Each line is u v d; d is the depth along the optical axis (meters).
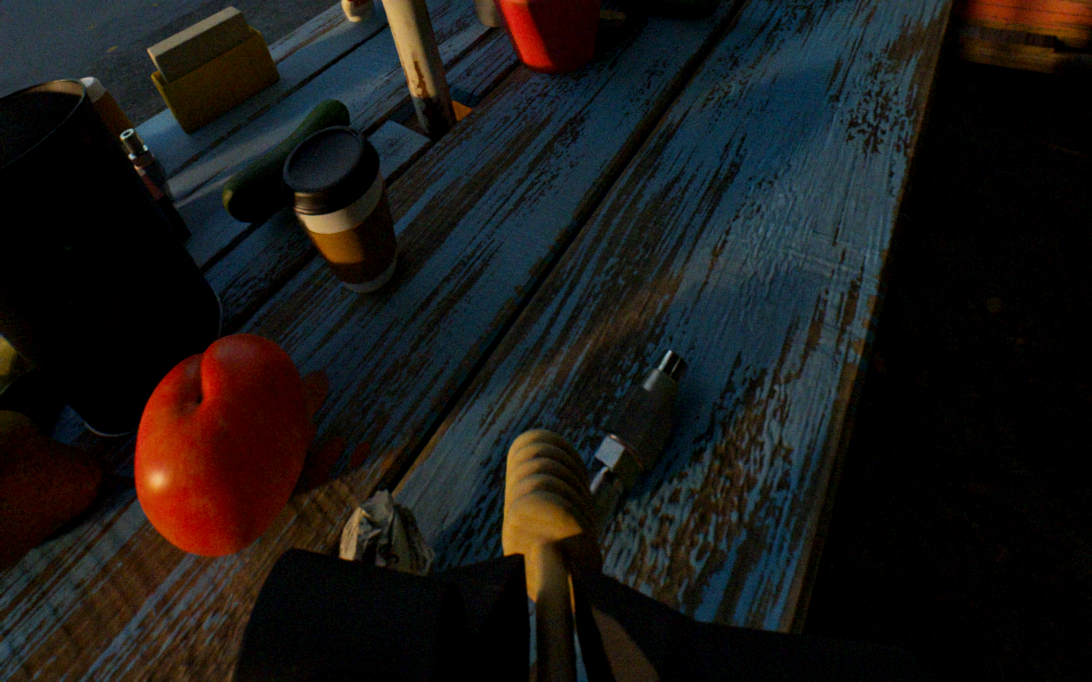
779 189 0.329
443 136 0.499
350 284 0.340
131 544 0.257
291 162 0.326
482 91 0.506
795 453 0.221
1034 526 0.613
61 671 0.224
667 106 0.431
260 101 0.607
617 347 0.275
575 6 0.450
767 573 0.194
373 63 0.612
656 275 0.303
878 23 0.437
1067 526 0.606
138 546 0.256
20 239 0.245
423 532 0.231
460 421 0.265
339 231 0.306
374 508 0.219
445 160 0.435
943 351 0.777
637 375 0.262
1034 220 0.898
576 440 0.245
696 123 0.396
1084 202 0.901
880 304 0.261
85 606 0.241
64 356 0.273
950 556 0.610
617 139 0.403
